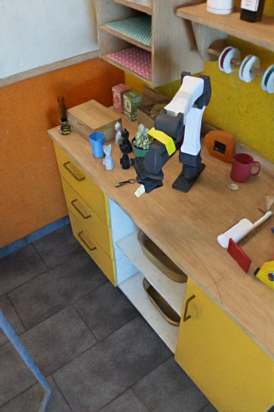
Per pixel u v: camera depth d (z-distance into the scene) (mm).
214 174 1453
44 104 1838
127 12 1560
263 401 1113
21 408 1614
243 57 1307
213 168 1482
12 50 1566
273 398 1048
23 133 1860
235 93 1424
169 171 1469
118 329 1915
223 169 1477
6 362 1776
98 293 2080
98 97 2029
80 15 1667
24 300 2045
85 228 1965
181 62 1402
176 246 1185
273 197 1248
